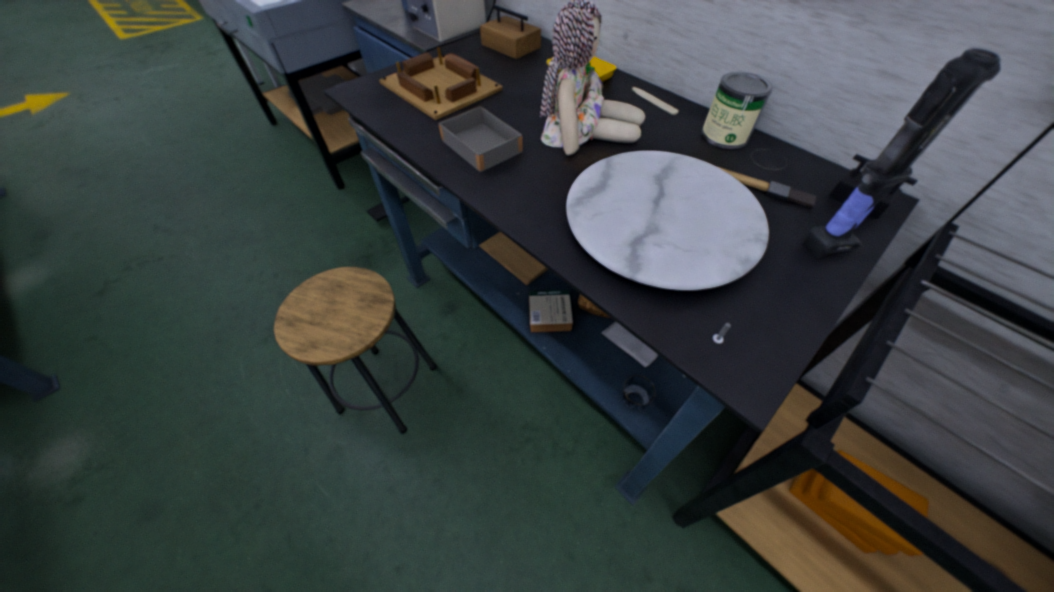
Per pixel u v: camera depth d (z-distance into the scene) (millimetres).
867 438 1176
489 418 1396
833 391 695
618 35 1170
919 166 843
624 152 959
